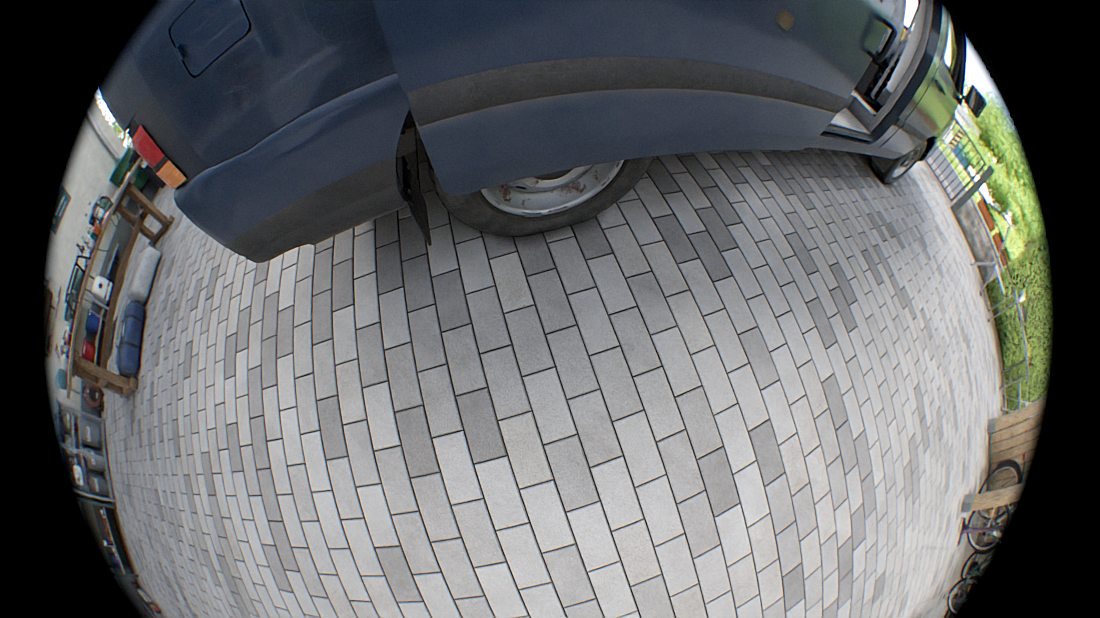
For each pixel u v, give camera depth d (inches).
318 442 30.40
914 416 28.64
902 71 14.80
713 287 37.46
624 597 24.64
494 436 31.47
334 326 35.79
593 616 23.82
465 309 36.50
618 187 34.65
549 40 12.13
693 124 20.70
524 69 13.50
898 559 18.00
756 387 32.74
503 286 37.49
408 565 25.93
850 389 31.88
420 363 34.19
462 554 26.68
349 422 31.59
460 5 8.98
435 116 14.64
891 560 18.62
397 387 33.19
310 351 34.52
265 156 13.64
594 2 10.19
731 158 46.92
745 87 16.54
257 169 14.05
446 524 27.91
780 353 34.19
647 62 14.33
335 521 26.97
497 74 13.36
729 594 23.49
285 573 22.87
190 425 28.90
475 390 33.43
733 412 31.83
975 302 37.81
